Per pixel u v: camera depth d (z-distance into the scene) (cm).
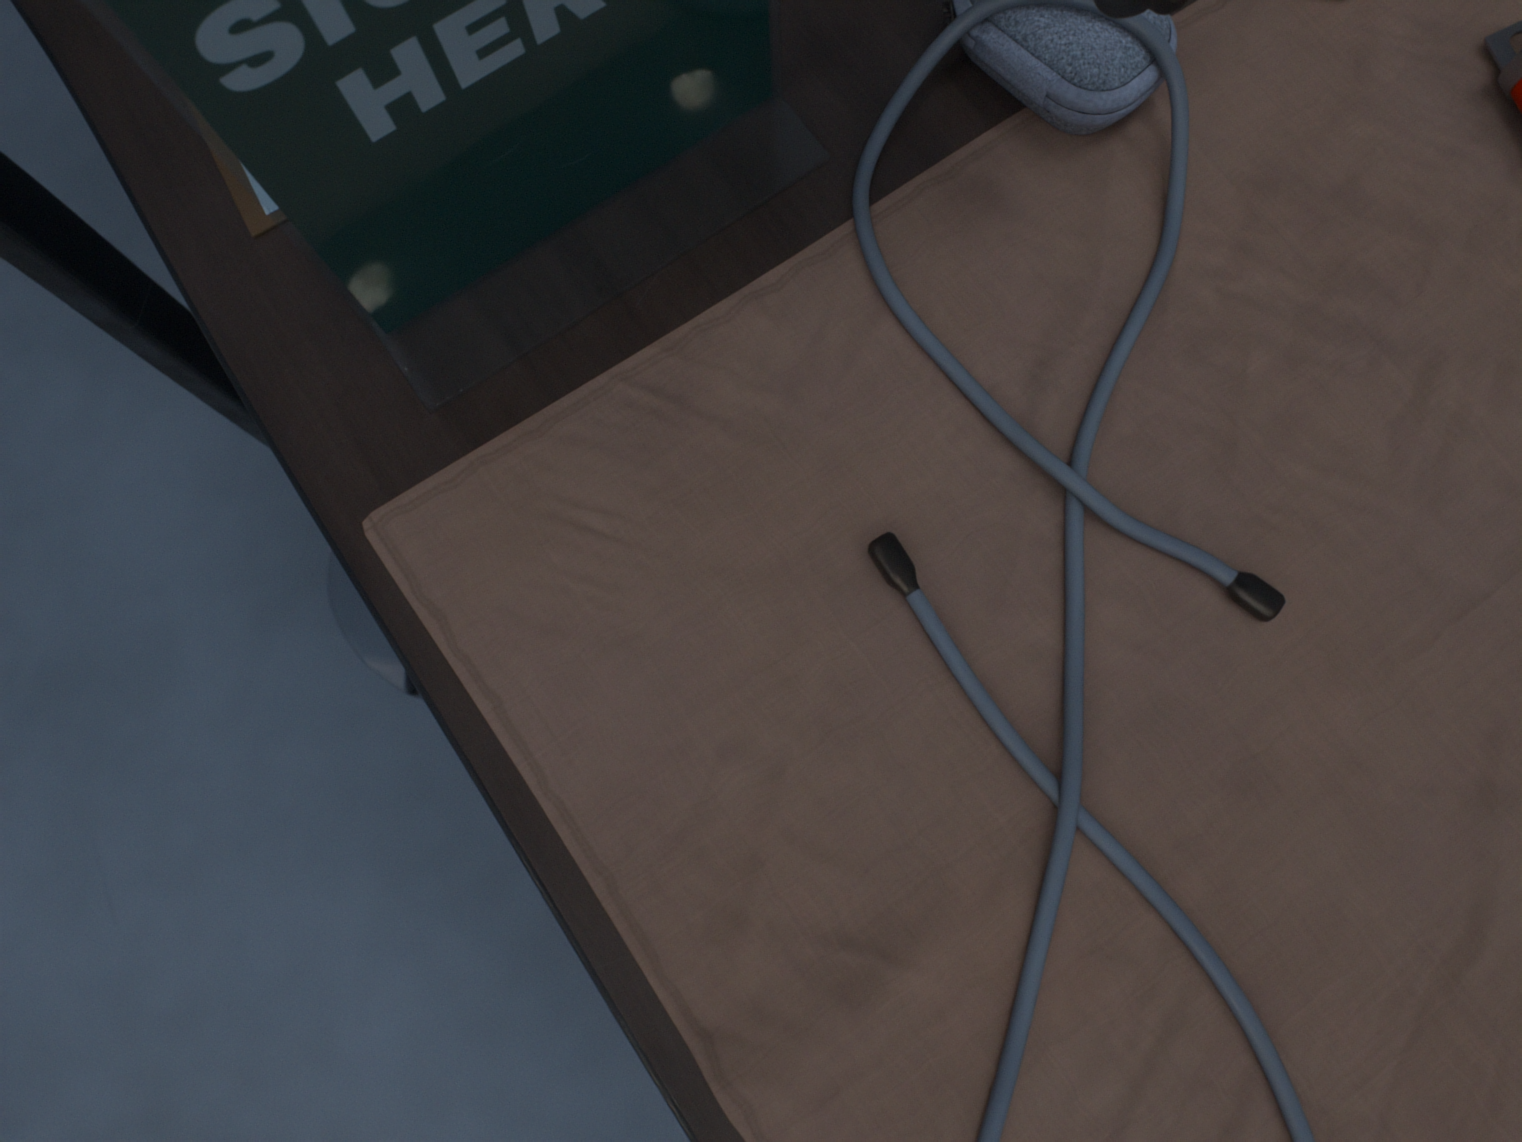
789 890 39.8
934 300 45.8
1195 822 40.2
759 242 46.7
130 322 63.5
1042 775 39.9
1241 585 41.2
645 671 41.9
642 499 43.7
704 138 48.0
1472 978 38.6
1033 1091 38.0
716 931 39.4
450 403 44.9
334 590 102.7
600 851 40.2
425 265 43.1
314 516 43.9
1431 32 49.0
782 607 42.5
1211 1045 38.2
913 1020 38.4
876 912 39.5
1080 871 39.7
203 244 47.0
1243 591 41.2
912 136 47.9
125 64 49.6
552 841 40.4
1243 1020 37.8
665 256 46.5
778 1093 37.5
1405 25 49.1
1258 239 46.3
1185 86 44.3
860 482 43.7
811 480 43.8
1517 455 43.7
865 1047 38.1
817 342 45.3
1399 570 42.5
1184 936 38.5
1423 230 46.3
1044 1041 38.4
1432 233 46.3
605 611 42.5
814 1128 37.8
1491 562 42.5
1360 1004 38.5
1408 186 46.9
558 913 39.8
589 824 40.5
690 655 42.0
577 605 42.6
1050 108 45.4
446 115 37.1
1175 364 44.8
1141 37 43.4
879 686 41.6
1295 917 39.3
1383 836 40.0
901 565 41.4
